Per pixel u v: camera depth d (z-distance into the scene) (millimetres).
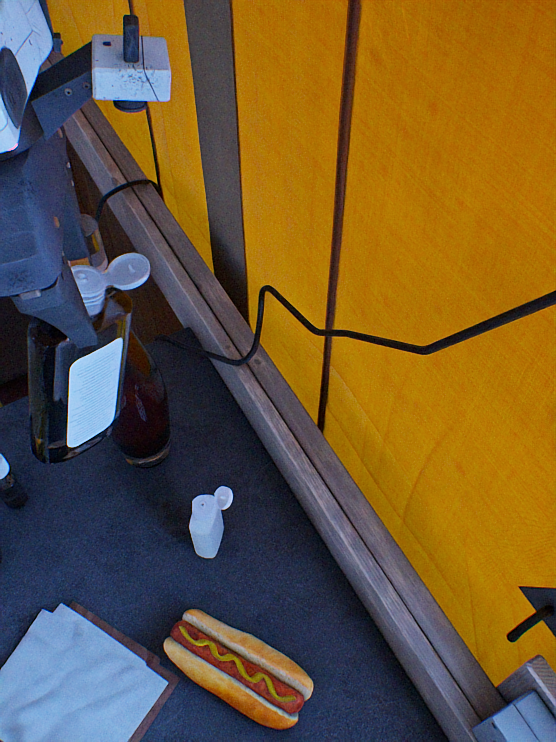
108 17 1050
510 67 382
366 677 715
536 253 428
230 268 1004
